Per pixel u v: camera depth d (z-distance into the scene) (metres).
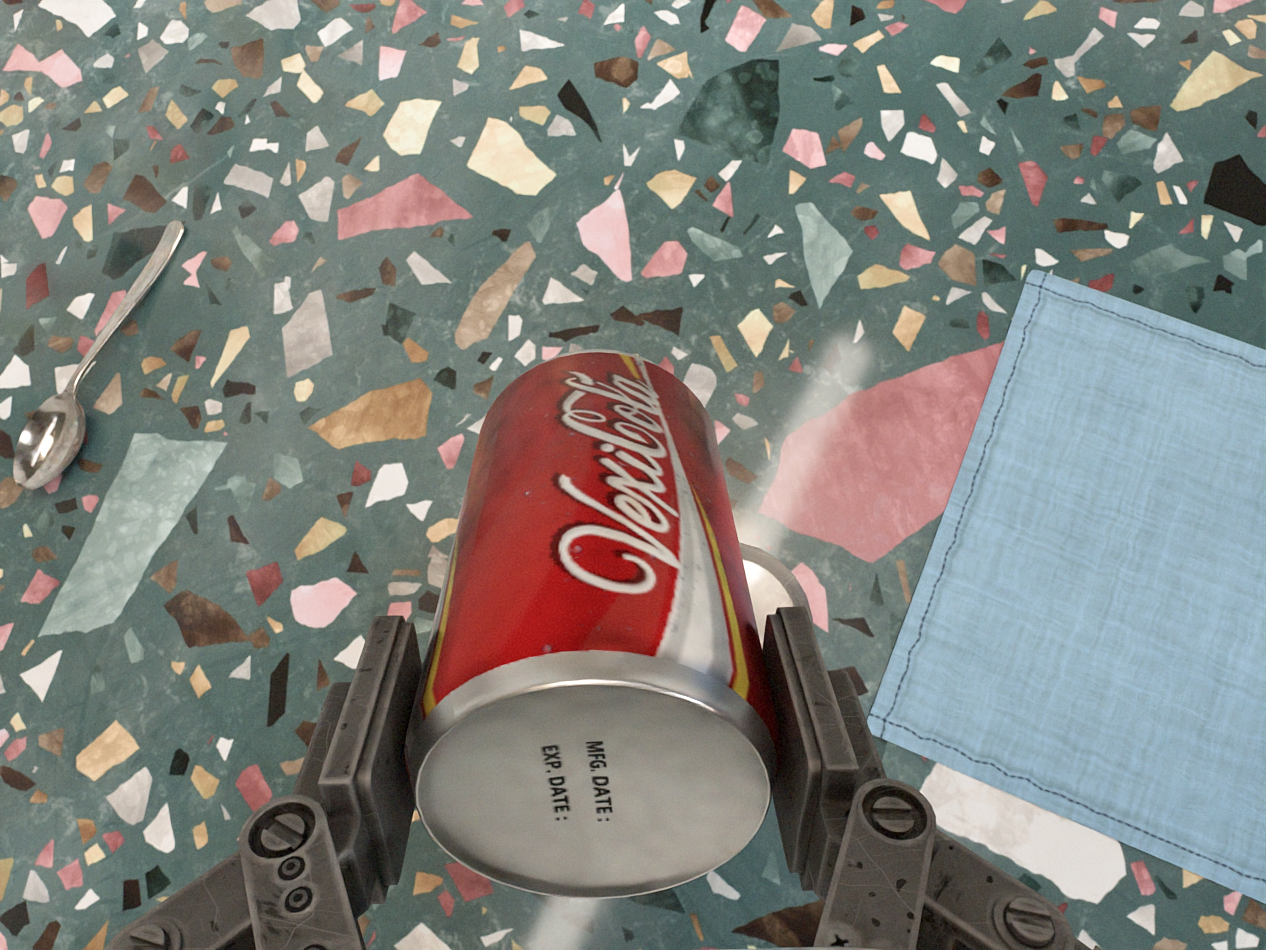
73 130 0.403
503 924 0.312
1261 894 0.293
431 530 0.346
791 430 0.343
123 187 0.393
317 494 0.354
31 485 0.357
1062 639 0.317
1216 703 0.307
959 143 0.364
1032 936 0.108
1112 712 0.310
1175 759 0.305
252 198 0.386
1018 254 0.351
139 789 0.333
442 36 0.397
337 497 0.353
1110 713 0.310
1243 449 0.326
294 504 0.353
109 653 0.346
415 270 0.372
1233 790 0.301
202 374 0.370
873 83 0.374
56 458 0.364
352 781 0.123
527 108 0.385
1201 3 0.369
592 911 0.311
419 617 0.339
